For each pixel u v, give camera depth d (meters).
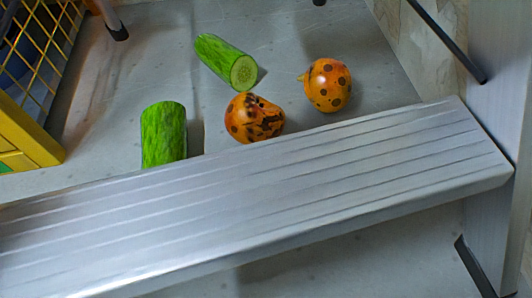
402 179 0.227
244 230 0.206
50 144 0.437
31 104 0.474
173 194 0.221
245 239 0.203
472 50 0.241
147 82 0.552
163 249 0.200
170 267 0.193
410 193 0.221
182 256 0.196
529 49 0.190
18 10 0.624
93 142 0.476
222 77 0.513
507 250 0.282
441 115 0.262
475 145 0.244
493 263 0.309
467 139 0.248
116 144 0.474
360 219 0.215
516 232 0.272
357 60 0.581
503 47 0.210
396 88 0.537
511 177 0.243
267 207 0.216
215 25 0.649
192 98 0.528
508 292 0.317
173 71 0.568
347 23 0.649
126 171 0.446
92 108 0.517
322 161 0.237
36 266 0.194
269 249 0.208
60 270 0.191
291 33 0.631
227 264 0.207
